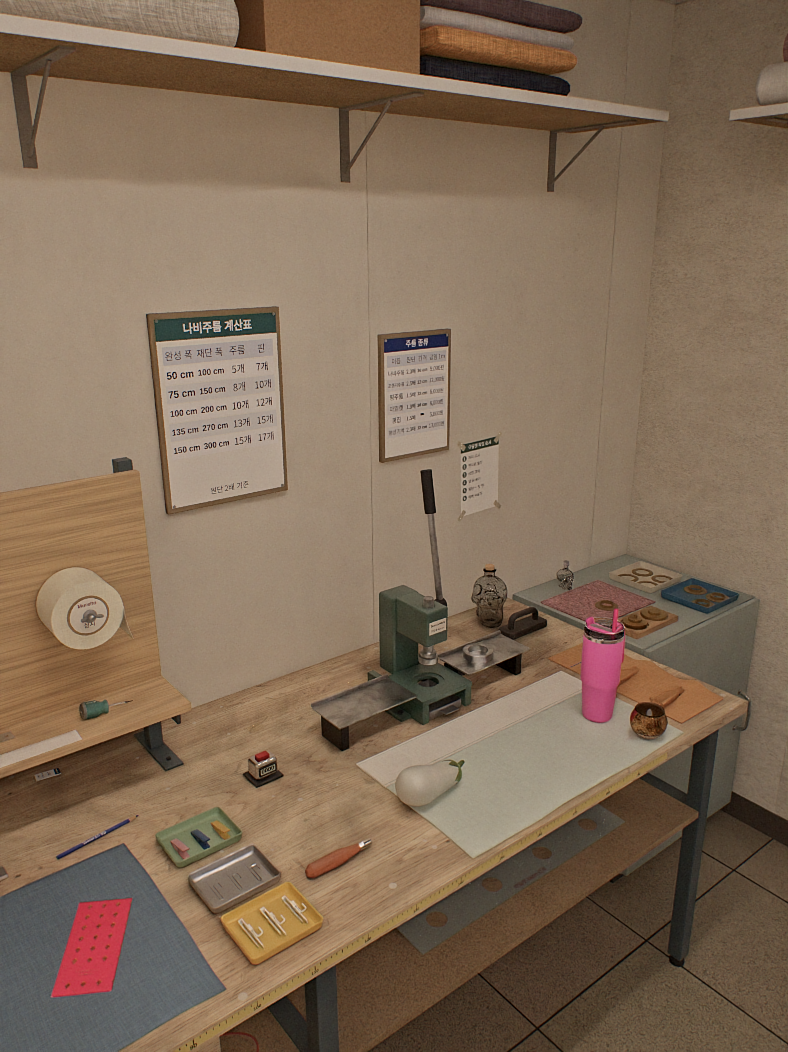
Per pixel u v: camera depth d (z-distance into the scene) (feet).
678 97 8.036
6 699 5.105
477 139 6.833
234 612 6.522
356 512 7.028
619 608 8.125
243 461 6.180
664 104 8.133
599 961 7.386
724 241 7.970
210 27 4.407
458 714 6.342
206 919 4.432
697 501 8.781
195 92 5.341
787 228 7.487
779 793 8.728
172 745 5.974
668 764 8.042
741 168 7.700
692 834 6.872
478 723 6.203
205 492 6.051
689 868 6.971
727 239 7.943
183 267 5.583
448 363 7.185
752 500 8.290
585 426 8.619
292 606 6.858
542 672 6.953
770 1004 6.959
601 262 8.141
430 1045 6.623
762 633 8.503
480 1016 6.869
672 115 8.121
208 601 6.351
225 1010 3.905
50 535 5.020
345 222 6.263
